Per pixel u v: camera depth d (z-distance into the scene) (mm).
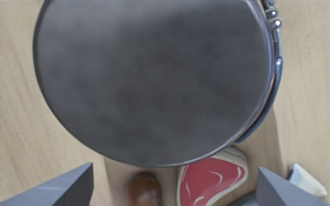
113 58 270
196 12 255
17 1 367
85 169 158
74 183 146
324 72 369
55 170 433
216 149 290
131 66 272
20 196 134
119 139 293
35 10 369
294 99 381
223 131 284
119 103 283
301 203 132
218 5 252
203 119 282
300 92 378
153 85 275
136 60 270
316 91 377
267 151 405
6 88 401
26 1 366
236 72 267
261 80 268
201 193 403
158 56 267
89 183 162
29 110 408
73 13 261
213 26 257
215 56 264
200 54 265
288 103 383
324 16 350
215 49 263
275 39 286
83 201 157
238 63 265
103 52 269
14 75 395
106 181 433
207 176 395
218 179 396
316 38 358
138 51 267
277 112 388
